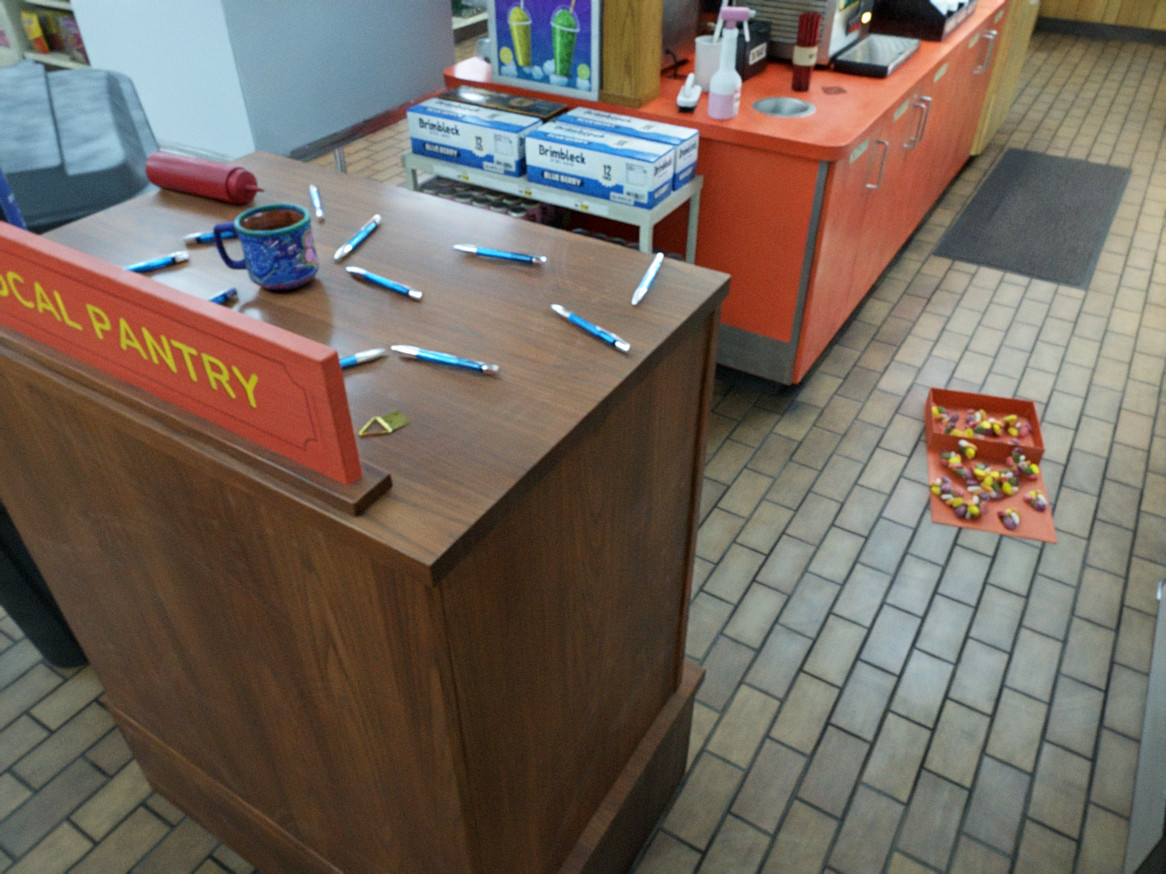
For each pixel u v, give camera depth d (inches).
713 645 82.46
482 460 32.98
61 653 78.84
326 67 101.52
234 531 35.84
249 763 52.40
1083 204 162.22
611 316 41.42
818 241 97.94
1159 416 110.52
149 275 45.00
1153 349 122.95
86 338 35.87
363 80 107.12
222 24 89.15
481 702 36.61
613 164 90.79
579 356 38.67
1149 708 74.18
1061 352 122.47
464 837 39.94
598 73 100.86
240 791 56.92
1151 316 130.16
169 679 52.18
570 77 102.88
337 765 44.11
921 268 142.76
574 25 99.13
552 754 46.24
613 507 42.31
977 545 92.68
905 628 83.93
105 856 66.91
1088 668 80.14
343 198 52.74
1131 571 89.61
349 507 30.34
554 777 47.72
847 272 113.30
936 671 79.97
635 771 59.37
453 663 33.35
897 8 123.15
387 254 46.74
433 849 43.00
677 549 53.71
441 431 34.42
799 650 81.94
